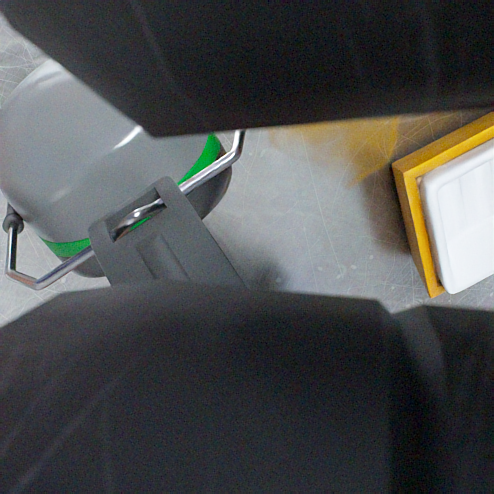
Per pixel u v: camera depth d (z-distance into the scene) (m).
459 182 0.349
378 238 0.378
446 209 0.358
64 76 0.204
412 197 0.327
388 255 0.387
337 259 0.373
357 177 0.351
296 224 0.350
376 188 0.360
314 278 0.373
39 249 0.300
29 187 0.187
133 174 0.188
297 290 0.372
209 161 0.205
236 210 0.332
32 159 0.189
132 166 0.187
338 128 0.332
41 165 0.186
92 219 0.191
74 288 0.317
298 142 0.327
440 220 0.324
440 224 0.325
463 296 0.430
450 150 0.322
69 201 0.187
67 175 0.183
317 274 0.372
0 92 0.263
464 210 0.362
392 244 0.384
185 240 0.148
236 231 0.338
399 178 0.336
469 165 0.314
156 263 0.145
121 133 0.184
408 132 0.351
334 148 0.337
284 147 0.325
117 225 0.158
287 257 0.358
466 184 0.355
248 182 0.327
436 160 0.322
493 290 0.439
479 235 0.370
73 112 0.191
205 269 0.145
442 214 0.358
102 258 0.151
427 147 0.348
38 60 0.263
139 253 0.149
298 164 0.333
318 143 0.332
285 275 0.364
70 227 0.193
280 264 0.359
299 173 0.336
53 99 0.197
